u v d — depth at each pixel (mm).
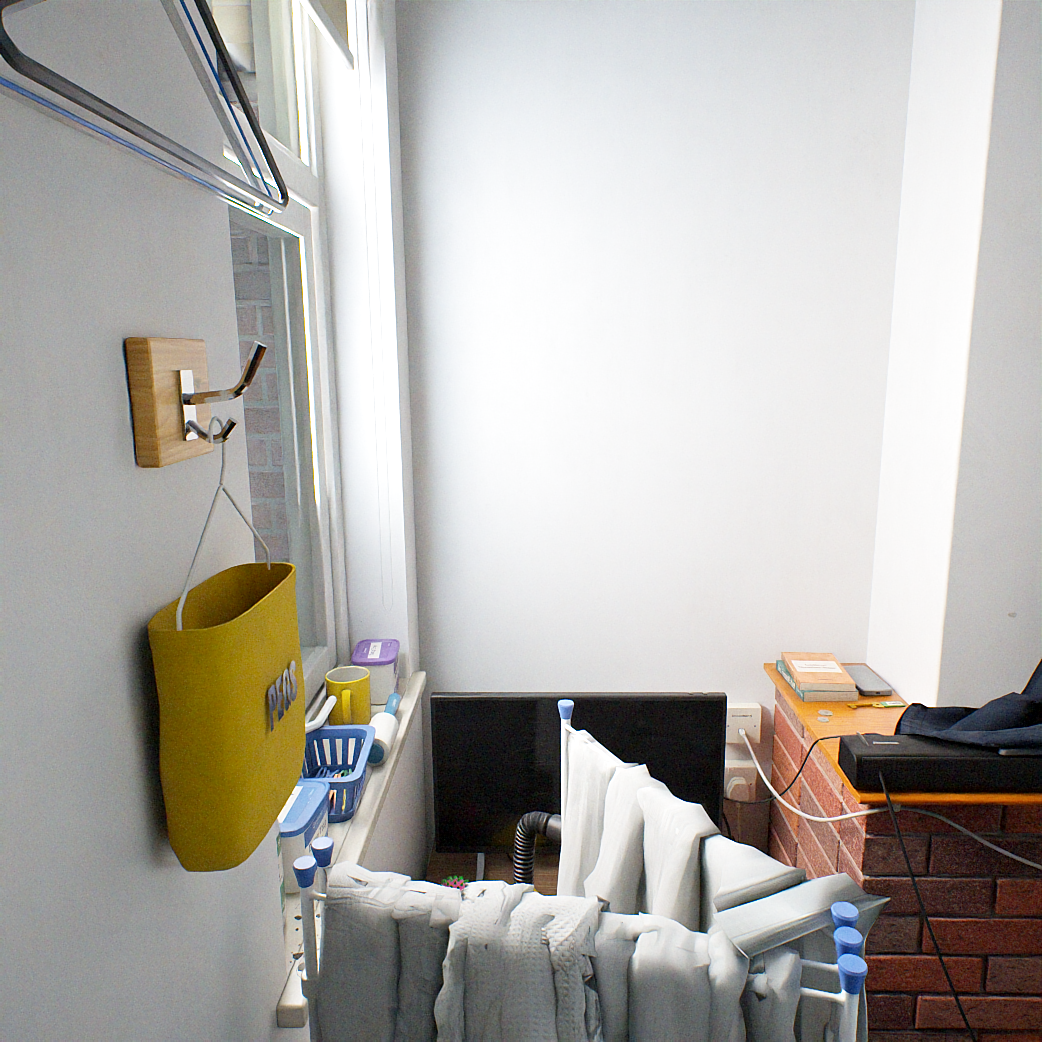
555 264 1715
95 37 531
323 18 1277
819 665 1750
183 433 612
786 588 1836
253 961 807
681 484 1797
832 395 1751
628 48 1631
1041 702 1388
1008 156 1354
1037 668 1472
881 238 1687
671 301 1723
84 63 518
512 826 1784
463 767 1760
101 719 533
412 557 1798
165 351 586
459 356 1757
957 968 1407
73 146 505
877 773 1307
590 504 1811
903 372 1663
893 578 1716
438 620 1873
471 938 742
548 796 1767
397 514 1685
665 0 1612
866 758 1309
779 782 1856
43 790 471
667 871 915
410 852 1748
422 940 772
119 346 558
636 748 1740
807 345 1732
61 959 488
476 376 1764
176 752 572
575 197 1688
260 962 827
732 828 1954
